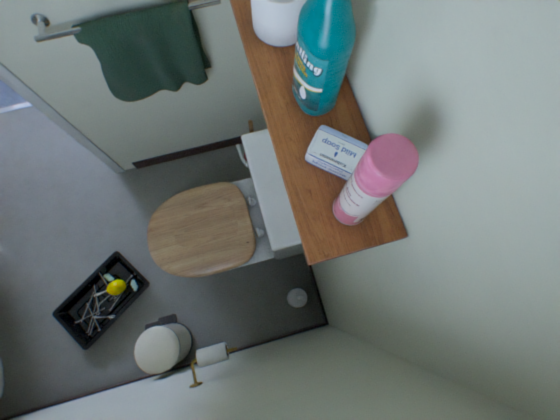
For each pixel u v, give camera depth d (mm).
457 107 359
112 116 1517
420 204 490
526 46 263
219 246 1444
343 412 531
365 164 364
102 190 1988
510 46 277
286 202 1148
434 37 366
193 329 1787
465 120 352
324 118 606
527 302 332
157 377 1589
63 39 1086
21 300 1818
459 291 448
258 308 1819
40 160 2034
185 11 1012
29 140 2068
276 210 1140
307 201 564
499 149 317
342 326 1368
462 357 485
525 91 274
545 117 263
